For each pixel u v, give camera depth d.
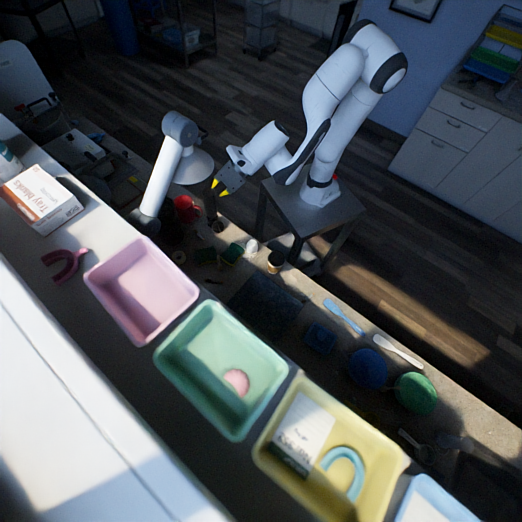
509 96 1.817
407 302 1.965
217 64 3.545
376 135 2.961
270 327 0.808
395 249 2.198
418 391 0.813
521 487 0.744
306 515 0.358
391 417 0.789
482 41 1.861
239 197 2.380
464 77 1.909
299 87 3.369
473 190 2.224
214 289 0.963
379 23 2.292
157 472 0.265
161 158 0.606
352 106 0.846
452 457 0.744
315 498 0.362
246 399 0.423
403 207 2.440
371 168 2.679
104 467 0.264
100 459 0.267
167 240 1.000
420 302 1.971
